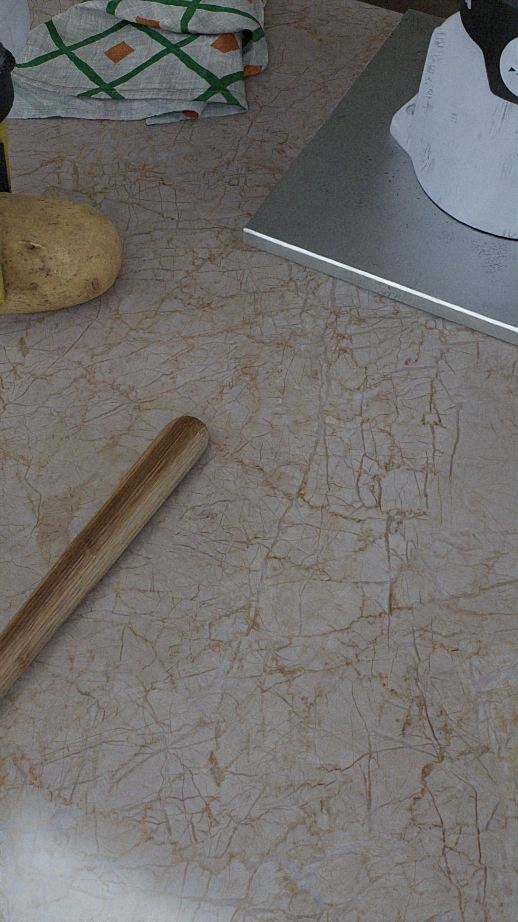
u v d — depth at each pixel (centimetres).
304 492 49.1
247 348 54.5
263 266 58.1
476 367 53.6
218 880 38.8
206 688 43.3
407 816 40.1
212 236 59.6
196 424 49.2
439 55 55.2
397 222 58.2
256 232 57.8
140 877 38.9
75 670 43.8
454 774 41.1
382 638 44.6
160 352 54.4
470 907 38.2
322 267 57.2
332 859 39.2
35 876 38.9
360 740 41.9
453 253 56.7
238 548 47.3
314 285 57.2
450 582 46.2
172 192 61.9
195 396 52.6
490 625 44.9
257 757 41.6
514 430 51.2
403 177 60.5
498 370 53.5
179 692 43.2
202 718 42.5
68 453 50.6
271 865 39.1
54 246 51.0
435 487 49.2
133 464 50.1
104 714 42.7
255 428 51.4
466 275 55.7
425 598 45.7
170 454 47.9
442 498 48.9
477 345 54.5
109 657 44.2
